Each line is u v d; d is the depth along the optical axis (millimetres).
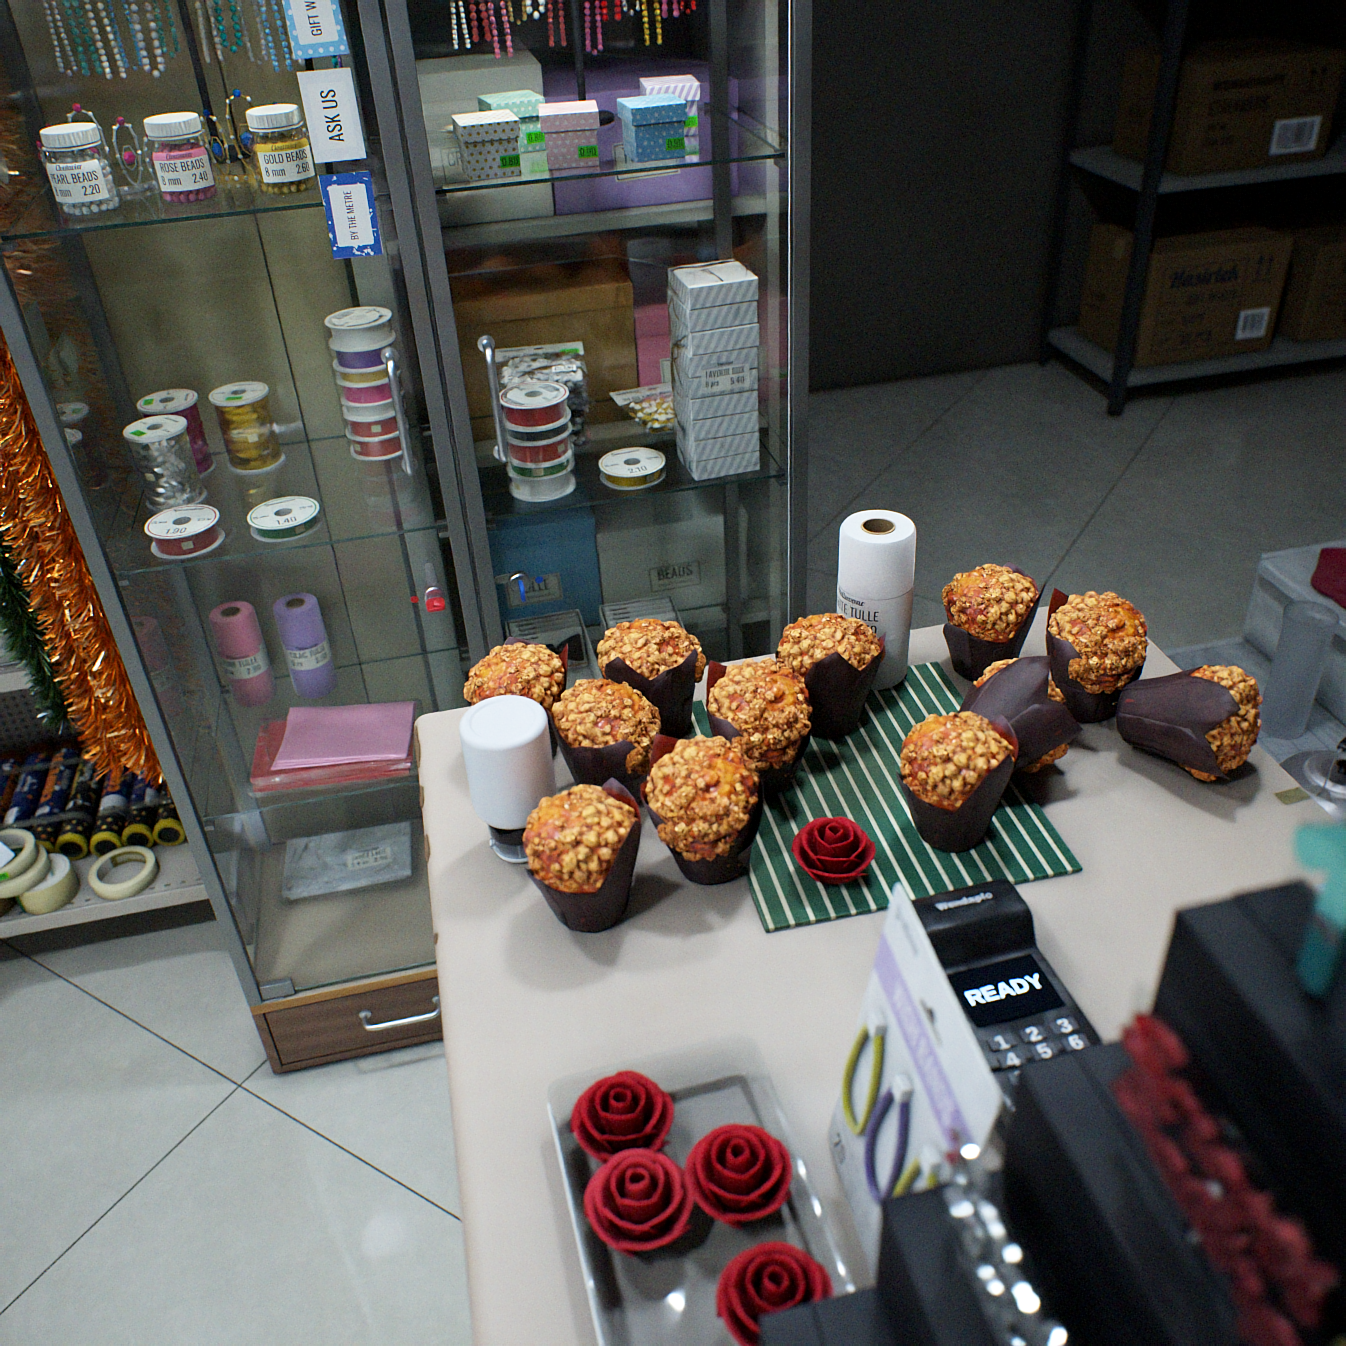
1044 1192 445
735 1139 681
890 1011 637
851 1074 688
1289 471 3400
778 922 877
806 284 1393
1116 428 3690
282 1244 1662
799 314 1410
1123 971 830
